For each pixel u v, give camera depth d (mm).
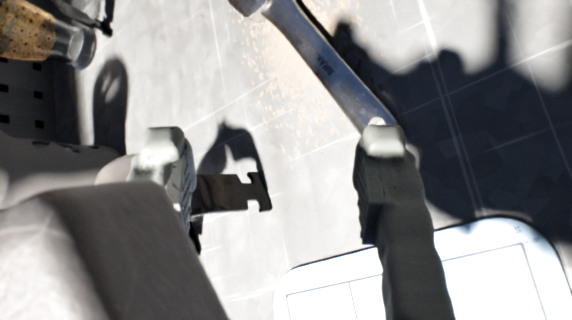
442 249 249
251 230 342
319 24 321
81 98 530
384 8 290
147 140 177
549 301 215
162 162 176
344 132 300
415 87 271
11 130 523
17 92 542
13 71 547
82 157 428
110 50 499
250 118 355
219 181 314
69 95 550
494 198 238
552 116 224
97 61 515
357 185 194
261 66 353
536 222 224
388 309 139
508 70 239
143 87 451
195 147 392
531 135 229
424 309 130
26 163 386
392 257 145
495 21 246
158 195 55
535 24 233
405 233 152
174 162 177
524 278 222
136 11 474
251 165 349
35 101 555
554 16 228
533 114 230
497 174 238
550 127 224
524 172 230
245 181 351
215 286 361
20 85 548
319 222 305
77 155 426
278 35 345
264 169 340
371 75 291
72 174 416
